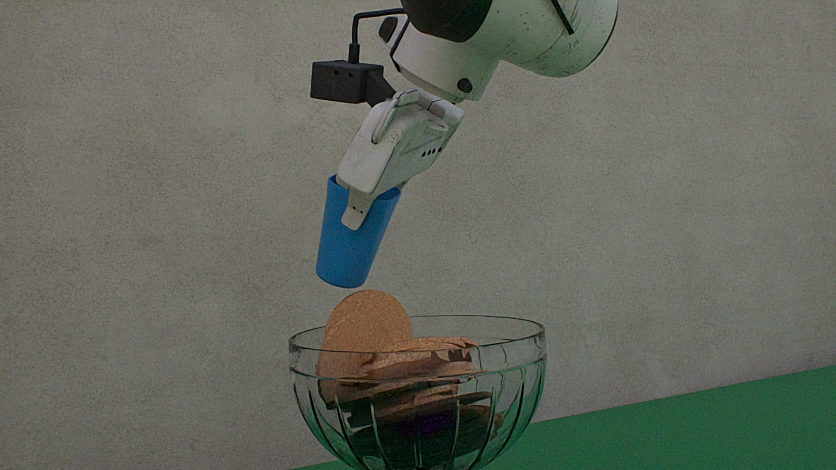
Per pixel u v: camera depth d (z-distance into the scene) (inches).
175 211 40.83
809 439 41.49
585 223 51.99
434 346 29.31
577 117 51.75
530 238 50.14
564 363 51.22
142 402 40.10
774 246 59.47
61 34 38.57
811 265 61.19
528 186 50.10
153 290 40.35
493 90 49.03
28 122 37.93
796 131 60.54
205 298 41.46
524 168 49.97
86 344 38.99
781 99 59.86
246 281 42.39
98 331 39.22
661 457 39.68
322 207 44.24
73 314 38.74
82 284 38.92
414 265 46.66
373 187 26.74
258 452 42.63
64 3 38.63
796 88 60.56
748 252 58.31
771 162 59.38
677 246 55.38
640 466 38.46
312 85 29.34
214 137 41.70
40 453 38.09
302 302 43.72
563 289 51.21
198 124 41.35
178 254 40.89
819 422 44.55
